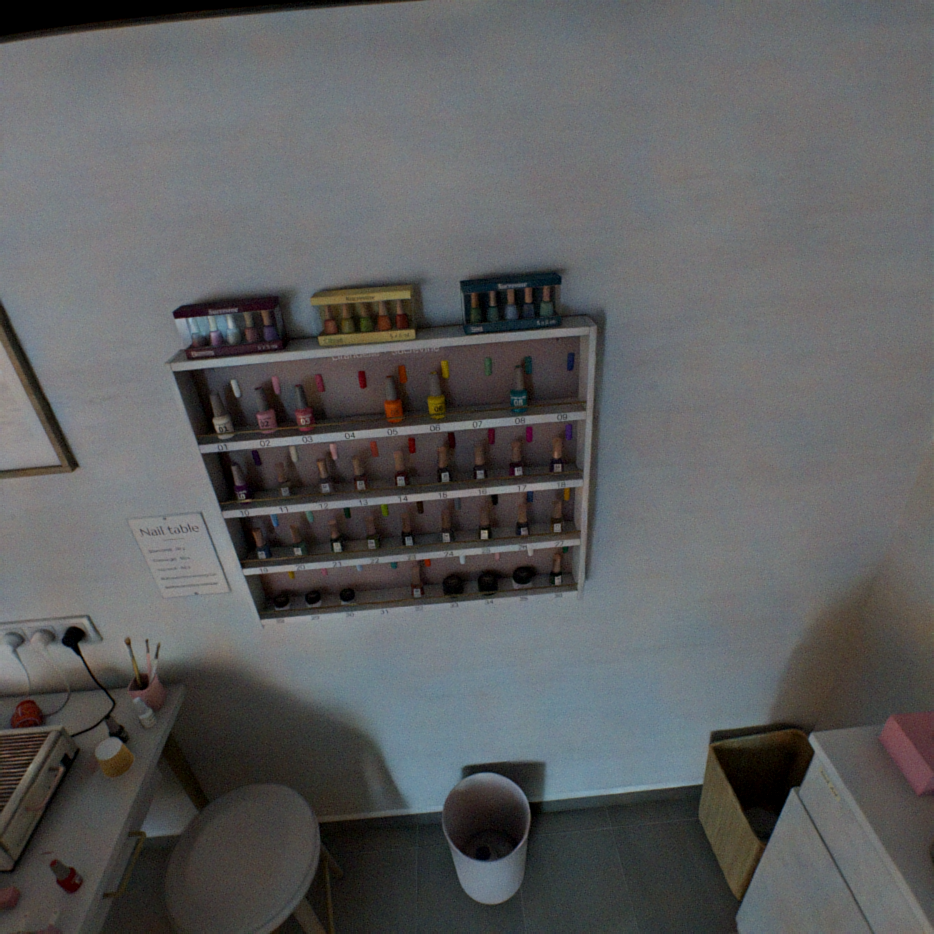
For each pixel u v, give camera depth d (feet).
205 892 3.834
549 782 5.610
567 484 3.492
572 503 3.821
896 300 3.260
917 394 3.593
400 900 5.237
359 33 2.471
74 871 3.197
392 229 2.905
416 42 2.502
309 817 4.269
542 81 2.608
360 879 5.411
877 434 3.732
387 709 4.871
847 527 4.136
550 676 4.778
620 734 5.269
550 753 5.354
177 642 4.315
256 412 3.340
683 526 4.033
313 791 5.446
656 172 2.839
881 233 3.057
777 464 3.808
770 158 2.833
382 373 3.265
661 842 5.515
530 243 2.983
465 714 4.970
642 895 5.140
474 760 5.336
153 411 3.335
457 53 2.532
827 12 2.524
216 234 2.861
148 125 2.597
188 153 2.667
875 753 3.273
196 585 4.019
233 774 5.230
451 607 3.962
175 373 2.999
